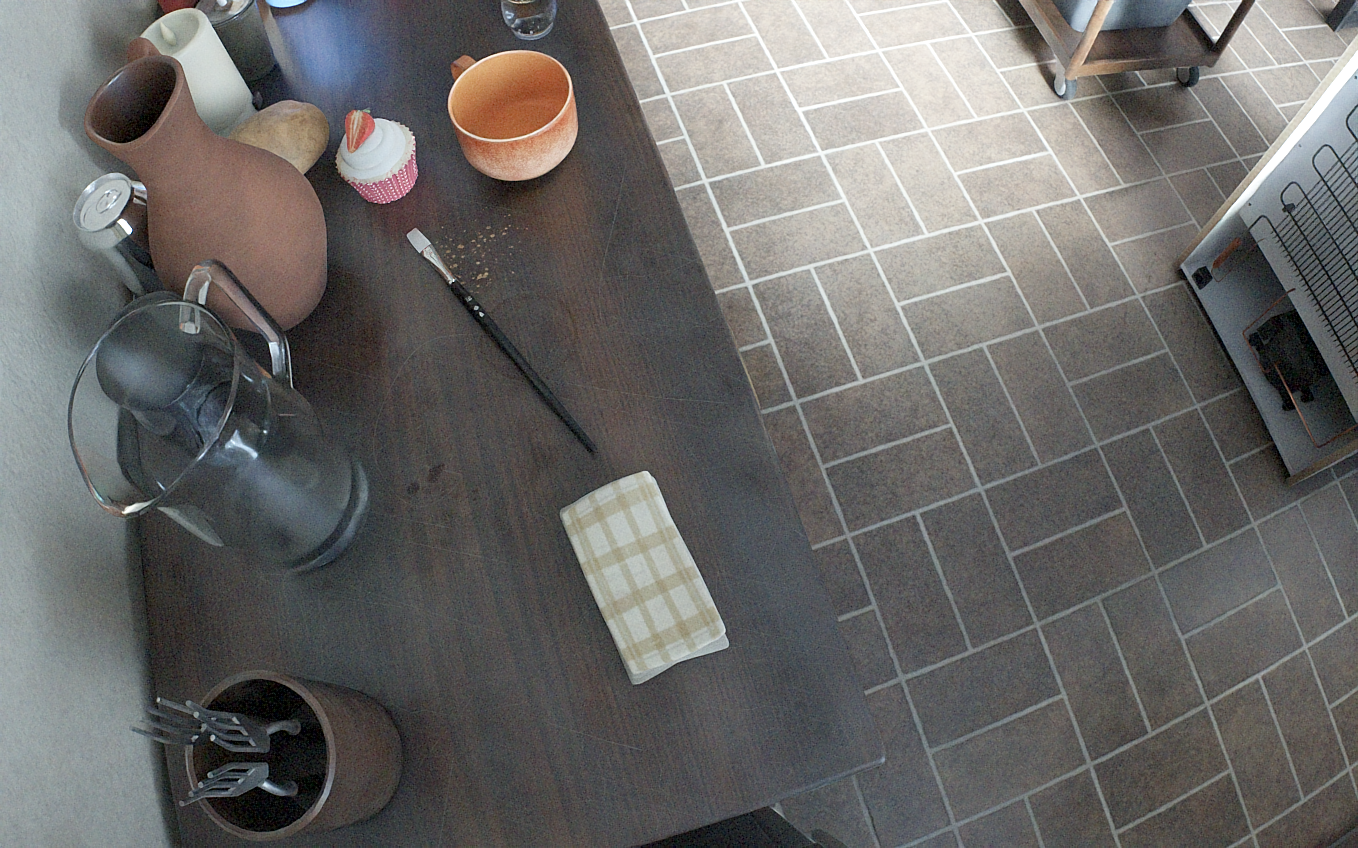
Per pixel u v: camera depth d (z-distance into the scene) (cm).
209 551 55.9
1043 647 135.9
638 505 54.9
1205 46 177.0
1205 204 172.5
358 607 54.3
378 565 55.5
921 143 178.8
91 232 52.4
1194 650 134.1
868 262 166.6
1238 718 128.6
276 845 47.9
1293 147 126.0
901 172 175.5
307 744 49.9
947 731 131.0
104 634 50.4
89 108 42.5
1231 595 137.6
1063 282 164.3
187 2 67.8
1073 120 182.0
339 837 48.2
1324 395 150.7
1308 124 119.5
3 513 43.0
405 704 51.8
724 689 52.0
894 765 129.2
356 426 59.5
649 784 49.7
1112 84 187.0
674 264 64.3
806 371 157.3
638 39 192.7
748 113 182.5
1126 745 128.3
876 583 141.4
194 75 62.5
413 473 58.1
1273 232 137.6
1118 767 126.9
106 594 52.2
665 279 63.8
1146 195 173.3
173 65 43.4
